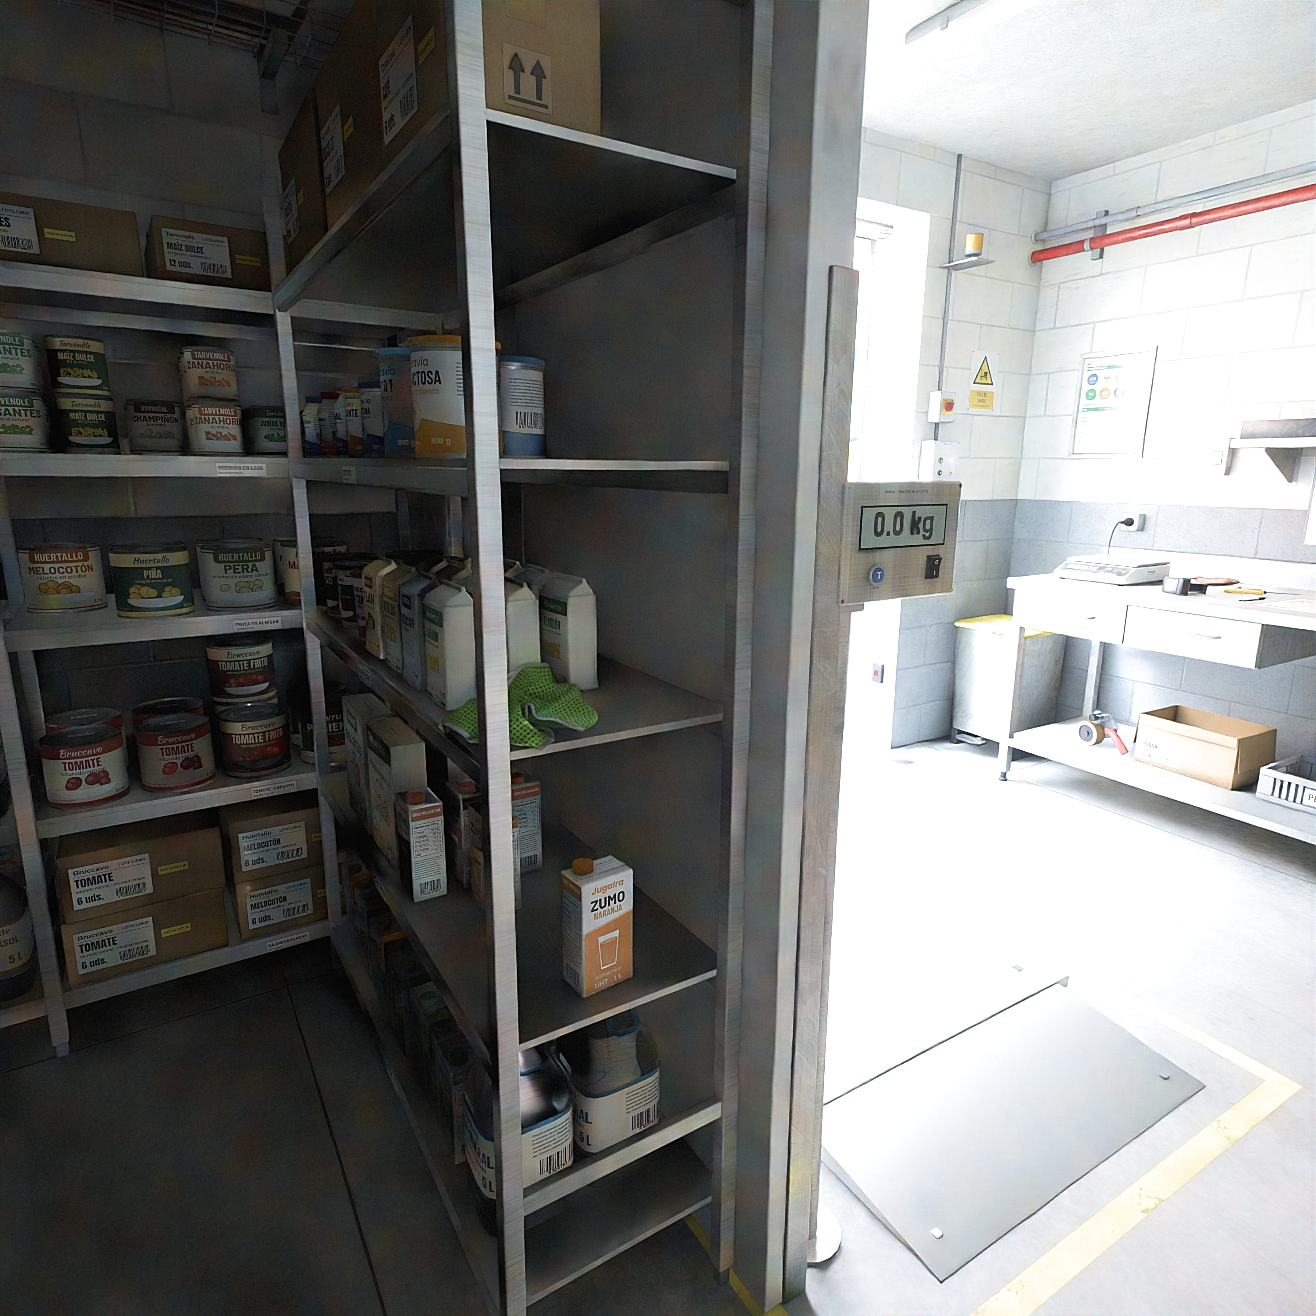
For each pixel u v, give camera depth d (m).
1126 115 3.211
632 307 1.381
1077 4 2.454
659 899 1.526
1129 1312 1.398
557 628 1.319
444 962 1.327
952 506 1.242
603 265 1.387
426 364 1.166
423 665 1.320
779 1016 1.265
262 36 2.122
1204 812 3.397
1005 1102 1.805
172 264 1.801
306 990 2.198
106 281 1.730
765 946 1.262
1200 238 3.444
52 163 2.043
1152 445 3.680
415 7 0.993
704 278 1.208
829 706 1.189
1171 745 3.262
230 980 2.241
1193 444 3.501
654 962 1.331
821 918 1.266
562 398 1.635
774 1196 1.338
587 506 1.596
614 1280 1.433
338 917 2.206
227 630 1.967
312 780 2.136
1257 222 3.276
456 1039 1.506
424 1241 1.502
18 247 1.670
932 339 3.724
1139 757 3.376
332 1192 1.600
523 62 0.984
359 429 1.528
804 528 1.109
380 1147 1.702
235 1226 1.532
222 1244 1.499
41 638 1.784
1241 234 3.324
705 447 1.251
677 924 1.441
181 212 2.191
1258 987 2.263
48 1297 1.412
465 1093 1.344
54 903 2.317
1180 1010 2.160
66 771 1.878
